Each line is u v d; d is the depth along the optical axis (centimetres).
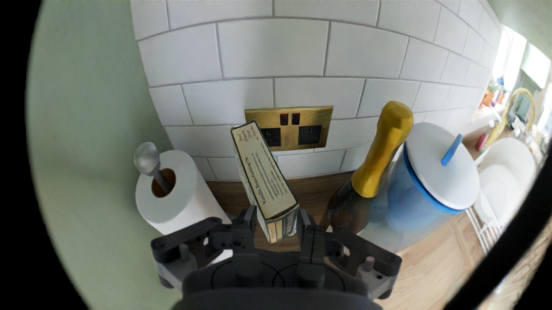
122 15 10.6
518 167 13.2
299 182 36.2
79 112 5.1
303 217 12.3
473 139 55.9
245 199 36.8
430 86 28.7
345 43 21.7
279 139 28.3
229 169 31.7
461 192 11.1
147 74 18.0
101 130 8.7
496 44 25.1
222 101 23.3
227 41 18.9
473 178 12.0
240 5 16.9
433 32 22.0
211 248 7.9
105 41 8.5
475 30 22.1
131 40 13.8
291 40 20.4
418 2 18.9
